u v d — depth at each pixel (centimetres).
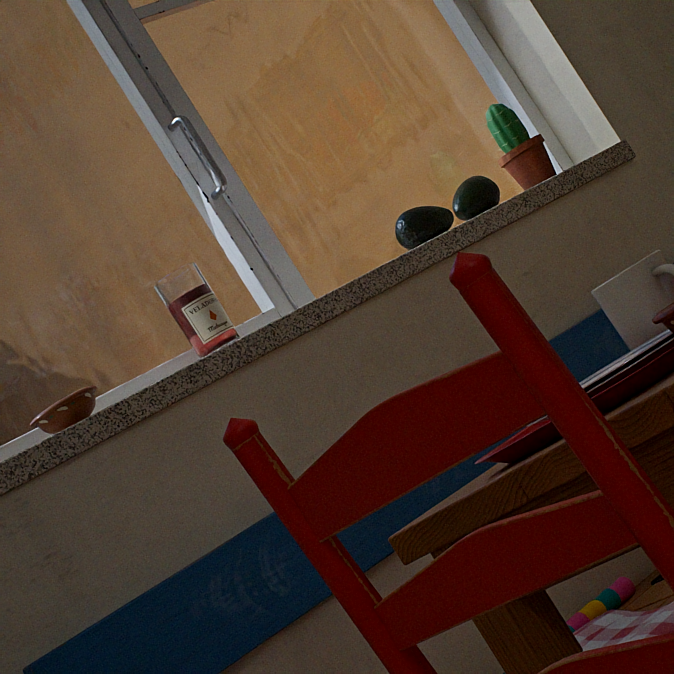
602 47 300.5
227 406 227.2
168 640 206.1
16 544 203.1
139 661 202.9
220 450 223.9
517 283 265.8
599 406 152.3
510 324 113.0
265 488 136.5
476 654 233.0
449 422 121.2
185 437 221.8
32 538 204.5
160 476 217.4
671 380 142.1
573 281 272.8
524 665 165.2
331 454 131.1
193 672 206.2
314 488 134.0
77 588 205.1
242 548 216.8
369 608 136.0
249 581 215.4
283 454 229.0
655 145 297.5
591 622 225.6
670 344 157.7
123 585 208.5
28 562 203.0
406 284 253.2
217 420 225.5
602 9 304.7
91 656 199.9
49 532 206.0
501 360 115.6
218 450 223.7
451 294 257.3
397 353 246.9
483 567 125.8
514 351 113.2
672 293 173.9
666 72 307.4
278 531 220.8
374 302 248.4
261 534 219.2
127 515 212.6
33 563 203.3
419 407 122.6
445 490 238.4
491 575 125.5
